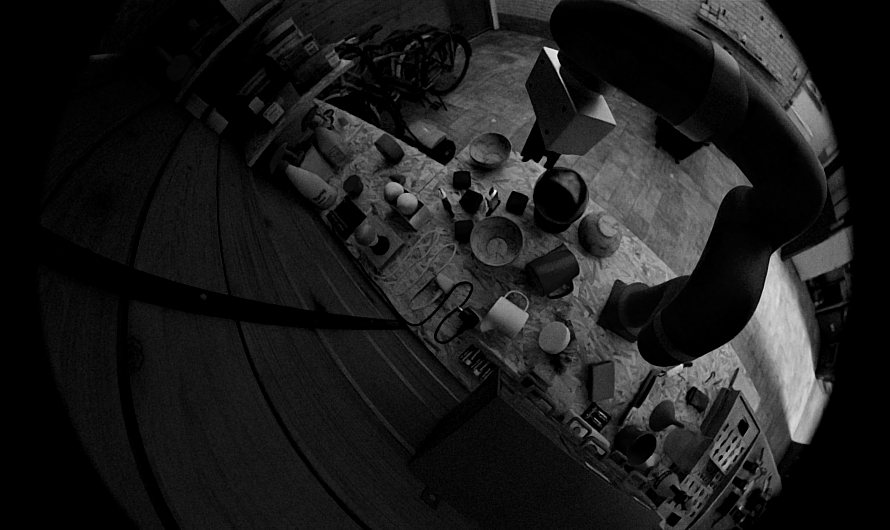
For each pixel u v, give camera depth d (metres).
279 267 0.334
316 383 0.209
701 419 0.274
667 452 0.286
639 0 0.792
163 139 0.172
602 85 0.153
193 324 0.119
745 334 0.733
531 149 0.329
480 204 0.655
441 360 0.557
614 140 1.579
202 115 0.391
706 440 0.205
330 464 0.131
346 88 1.620
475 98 2.098
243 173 0.459
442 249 0.640
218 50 0.240
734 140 0.061
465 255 0.622
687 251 1.162
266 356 0.178
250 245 0.296
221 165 0.362
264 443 0.101
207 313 0.140
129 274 0.064
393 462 0.182
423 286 0.621
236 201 0.339
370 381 0.294
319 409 0.180
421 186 0.725
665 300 0.251
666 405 0.336
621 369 0.428
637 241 0.504
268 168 0.722
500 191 0.651
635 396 0.392
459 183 0.661
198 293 0.136
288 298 0.293
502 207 0.635
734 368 0.269
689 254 1.150
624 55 0.084
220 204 0.282
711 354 0.330
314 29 1.309
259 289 0.247
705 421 0.257
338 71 0.509
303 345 0.244
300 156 0.674
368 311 0.515
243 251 0.268
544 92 0.222
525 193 0.630
